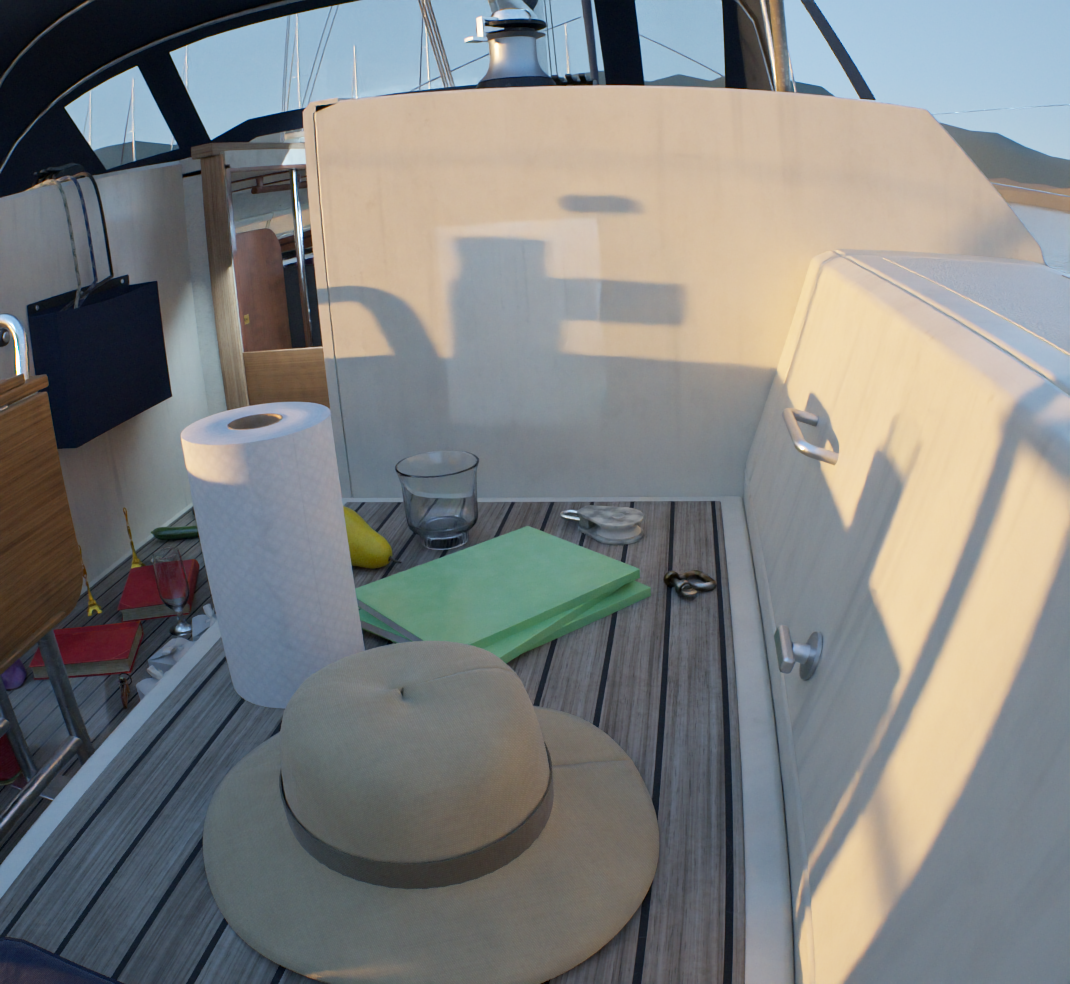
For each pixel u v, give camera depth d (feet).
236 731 2.242
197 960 1.429
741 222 3.339
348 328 3.751
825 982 1.140
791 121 3.165
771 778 1.946
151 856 1.733
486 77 4.471
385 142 3.456
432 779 1.508
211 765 2.091
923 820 1.085
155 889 1.625
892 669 1.422
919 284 2.246
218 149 7.806
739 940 1.457
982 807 0.929
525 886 1.562
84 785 1.988
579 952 1.446
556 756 1.953
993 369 1.373
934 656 1.262
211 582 2.310
